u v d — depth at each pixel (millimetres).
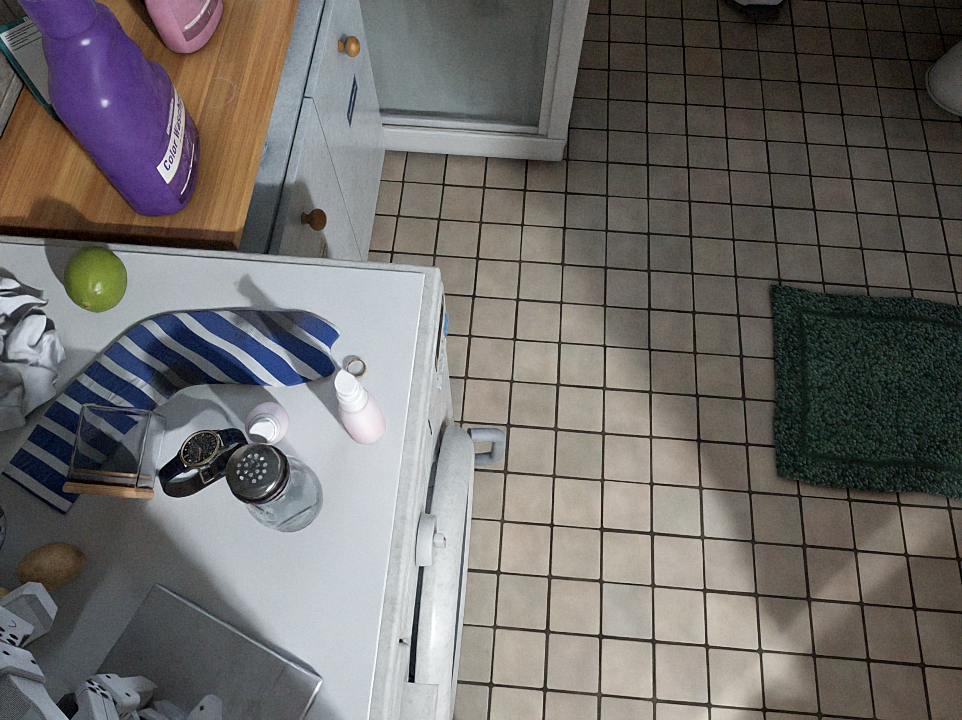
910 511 1512
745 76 1977
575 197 1822
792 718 1360
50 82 686
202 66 948
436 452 1077
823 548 1484
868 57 2004
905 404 1591
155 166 781
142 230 849
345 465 688
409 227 1787
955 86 1880
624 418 1593
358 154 1496
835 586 1453
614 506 1517
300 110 1157
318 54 1172
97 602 640
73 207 862
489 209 1808
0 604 521
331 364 723
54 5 630
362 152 1533
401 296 759
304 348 724
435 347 774
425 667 811
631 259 1751
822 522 1503
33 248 782
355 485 680
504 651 1407
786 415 1581
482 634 1419
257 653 611
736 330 1676
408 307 754
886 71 1983
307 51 1162
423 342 741
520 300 1709
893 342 1649
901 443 1556
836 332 1659
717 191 1828
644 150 1879
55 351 712
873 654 1404
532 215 1801
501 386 1623
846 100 1943
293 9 998
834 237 1775
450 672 839
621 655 1404
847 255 1755
